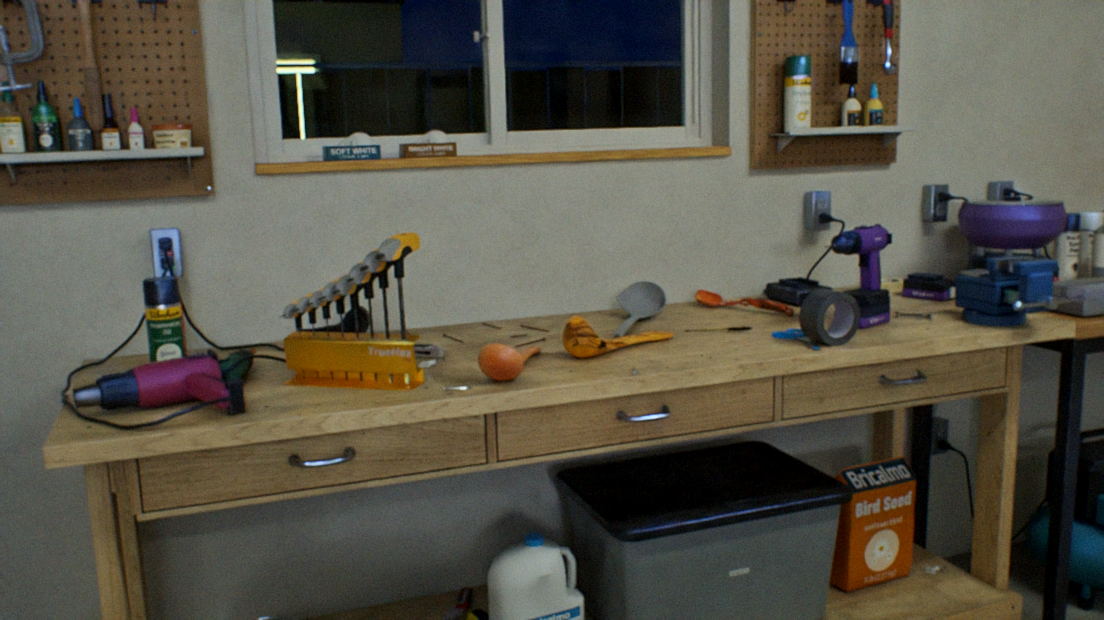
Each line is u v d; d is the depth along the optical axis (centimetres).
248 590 232.2
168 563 224.8
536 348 201.7
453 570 249.7
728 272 263.5
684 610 212.6
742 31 253.5
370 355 180.9
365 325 226.5
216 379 168.2
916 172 279.6
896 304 246.8
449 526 247.4
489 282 240.7
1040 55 288.5
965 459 283.4
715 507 214.3
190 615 228.4
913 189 280.2
